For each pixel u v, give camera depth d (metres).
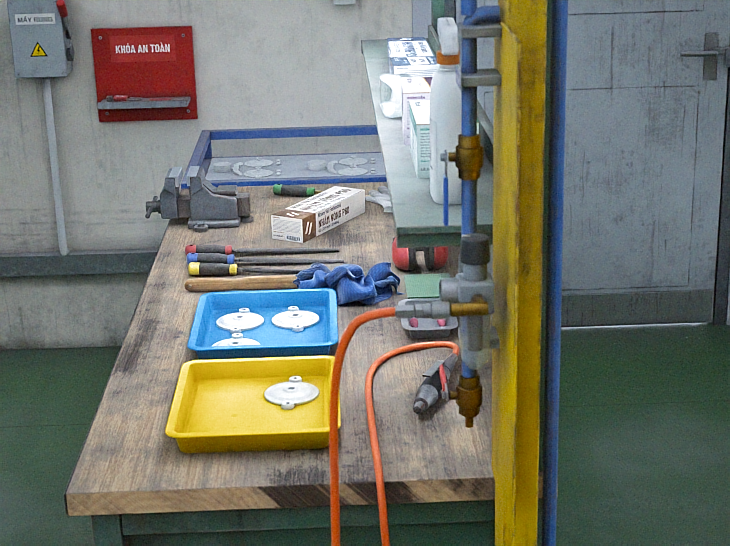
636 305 4.894
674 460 3.902
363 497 2.031
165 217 3.341
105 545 2.064
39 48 4.402
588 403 4.299
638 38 4.584
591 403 4.298
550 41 1.830
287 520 2.066
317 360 2.393
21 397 4.455
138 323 2.700
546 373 1.895
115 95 4.519
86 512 2.023
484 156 2.299
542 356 1.978
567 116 4.660
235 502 2.026
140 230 4.738
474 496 2.037
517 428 1.871
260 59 4.560
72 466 3.960
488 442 2.142
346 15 4.523
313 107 4.619
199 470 2.073
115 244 4.751
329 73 4.583
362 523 2.072
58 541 3.541
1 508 3.723
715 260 4.852
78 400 4.420
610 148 4.702
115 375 2.444
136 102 4.455
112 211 4.712
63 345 4.866
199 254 3.031
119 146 4.639
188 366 2.372
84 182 4.675
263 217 3.416
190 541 2.099
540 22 1.691
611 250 4.823
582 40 4.580
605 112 4.660
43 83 4.500
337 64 4.574
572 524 3.561
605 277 4.855
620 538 3.485
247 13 4.509
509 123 1.676
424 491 2.032
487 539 2.116
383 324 2.661
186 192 3.671
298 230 3.190
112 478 2.054
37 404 4.397
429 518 2.074
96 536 2.059
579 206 4.766
